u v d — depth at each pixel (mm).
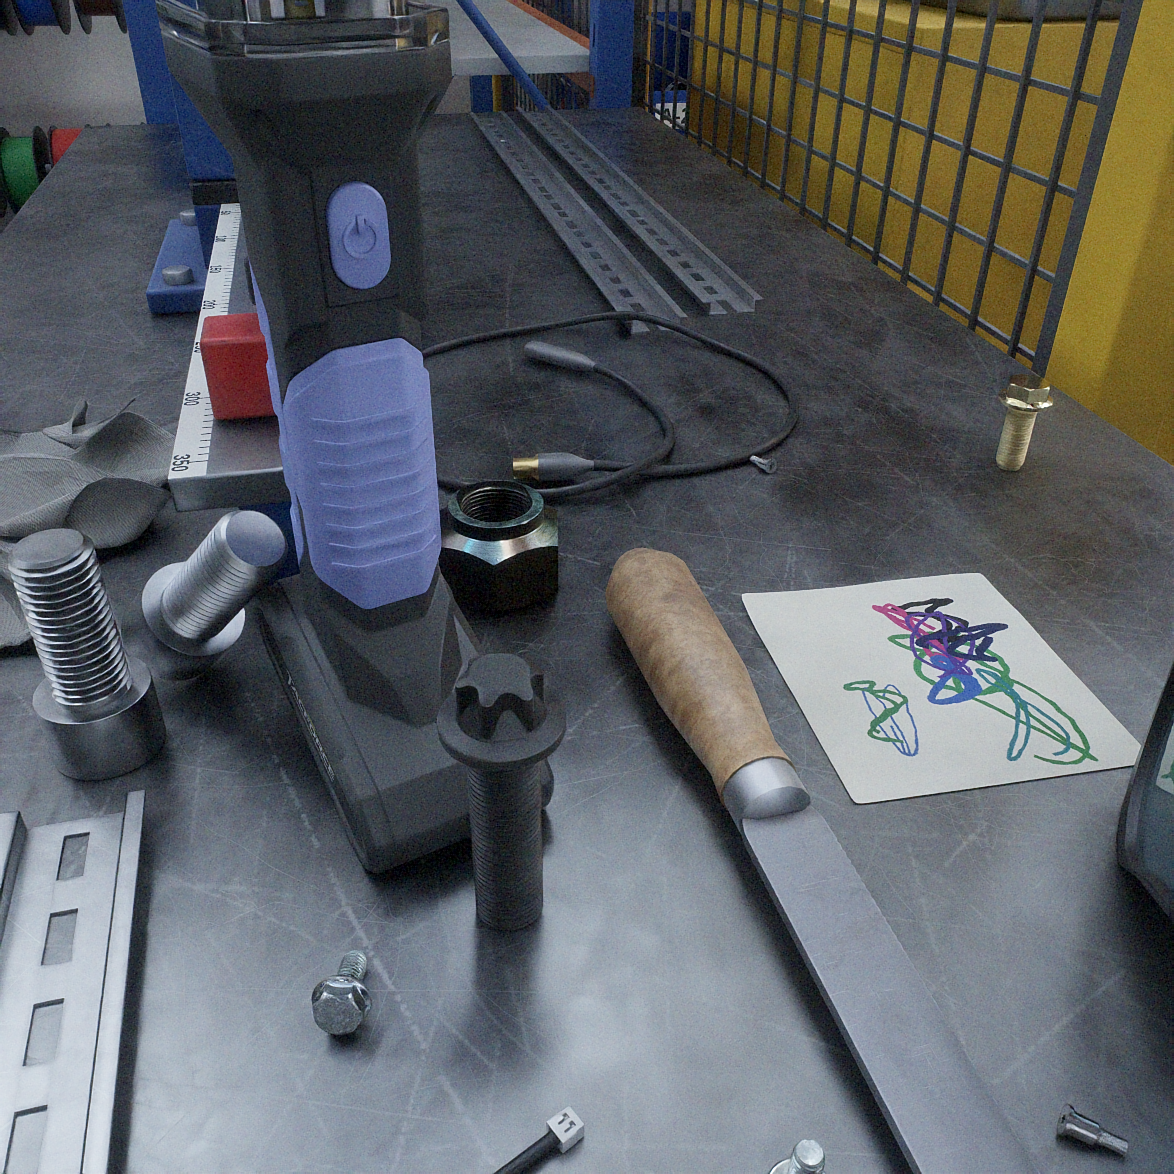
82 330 571
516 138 980
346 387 229
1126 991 237
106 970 231
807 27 1083
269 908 254
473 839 238
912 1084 208
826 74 1055
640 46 1409
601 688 323
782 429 464
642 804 283
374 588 259
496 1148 207
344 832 274
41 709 283
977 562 384
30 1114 212
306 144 198
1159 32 514
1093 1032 228
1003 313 1043
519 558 346
